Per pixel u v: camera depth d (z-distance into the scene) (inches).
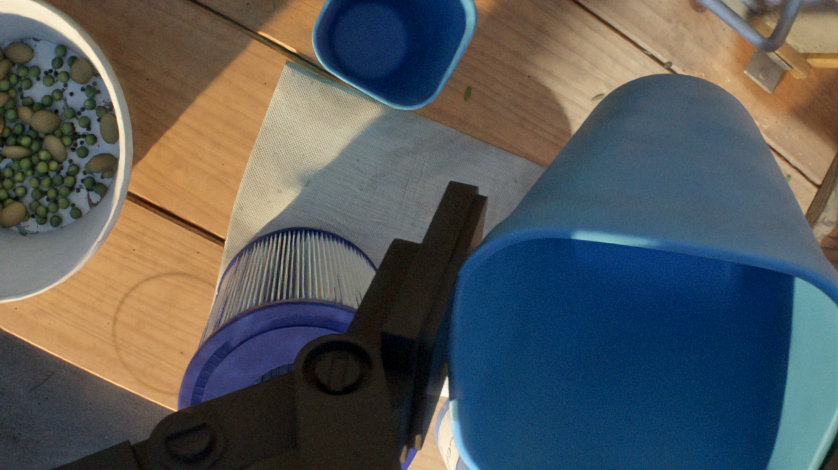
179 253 15.59
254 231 15.73
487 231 16.80
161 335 15.94
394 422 3.72
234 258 15.57
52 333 15.43
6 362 47.80
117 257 15.33
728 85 17.16
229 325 10.57
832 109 17.96
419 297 3.84
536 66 16.13
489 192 16.57
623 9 16.17
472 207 4.58
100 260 15.27
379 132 15.75
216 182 15.41
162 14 14.33
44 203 14.55
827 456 3.92
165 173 15.14
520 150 16.53
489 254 3.90
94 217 13.88
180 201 15.35
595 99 16.52
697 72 16.91
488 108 16.15
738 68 17.10
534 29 15.91
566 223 3.67
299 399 3.39
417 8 13.95
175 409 16.42
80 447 50.40
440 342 4.00
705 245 3.39
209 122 15.07
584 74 16.39
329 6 11.58
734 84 17.18
